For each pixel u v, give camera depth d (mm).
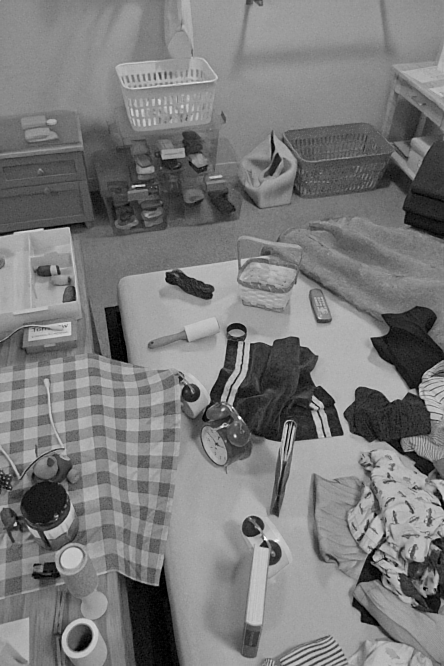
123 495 1175
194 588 1145
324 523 1205
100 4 2661
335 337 1675
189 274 1883
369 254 1890
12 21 2620
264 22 2908
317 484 1278
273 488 1263
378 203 3291
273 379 1508
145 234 3034
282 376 1491
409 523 1134
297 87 3210
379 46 3158
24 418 1255
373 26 3067
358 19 3019
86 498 1116
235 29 2897
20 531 1062
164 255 2900
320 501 1236
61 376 1346
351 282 1793
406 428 1369
